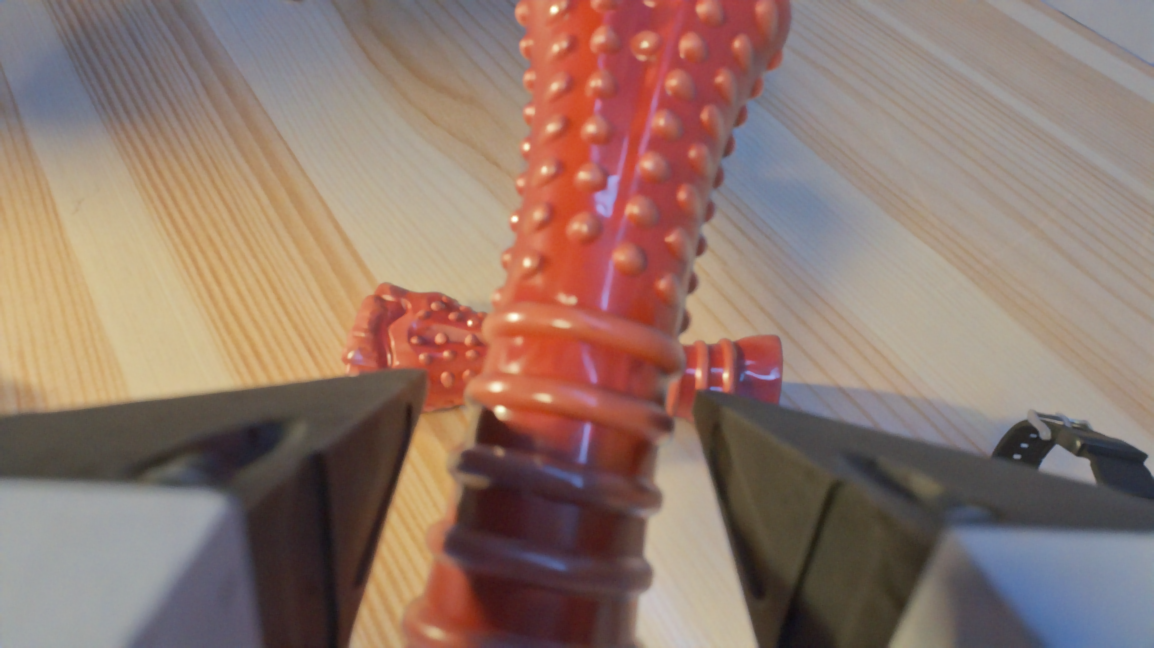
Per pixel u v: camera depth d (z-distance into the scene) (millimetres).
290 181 347
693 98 107
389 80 399
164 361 285
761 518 74
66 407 58
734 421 86
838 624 56
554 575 79
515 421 89
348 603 64
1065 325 334
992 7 499
